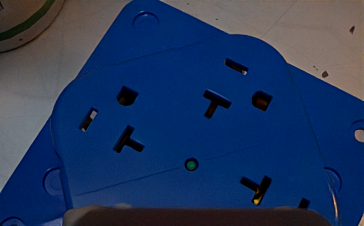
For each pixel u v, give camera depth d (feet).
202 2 0.829
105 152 0.584
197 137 0.588
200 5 0.827
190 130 0.591
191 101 0.602
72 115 0.599
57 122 0.597
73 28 0.818
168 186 0.570
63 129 0.594
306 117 0.594
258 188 0.590
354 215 0.619
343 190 0.629
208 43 0.626
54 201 0.631
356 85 0.777
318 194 0.564
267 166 0.575
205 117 0.595
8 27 0.757
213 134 0.588
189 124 0.593
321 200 0.561
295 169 0.573
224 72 0.613
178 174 0.574
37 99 0.780
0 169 0.746
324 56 0.794
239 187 0.568
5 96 0.783
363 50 0.796
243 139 0.586
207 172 0.574
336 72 0.785
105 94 0.607
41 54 0.805
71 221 0.465
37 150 0.654
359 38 0.803
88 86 0.611
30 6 0.752
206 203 0.563
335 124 0.656
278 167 0.574
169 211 0.164
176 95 0.605
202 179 0.572
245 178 0.574
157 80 0.611
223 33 0.703
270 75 0.611
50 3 0.789
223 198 0.565
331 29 0.809
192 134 0.589
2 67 0.799
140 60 0.620
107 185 0.572
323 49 0.798
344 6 0.822
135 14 0.714
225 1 0.829
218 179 0.572
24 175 0.644
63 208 0.627
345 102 0.667
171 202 0.564
